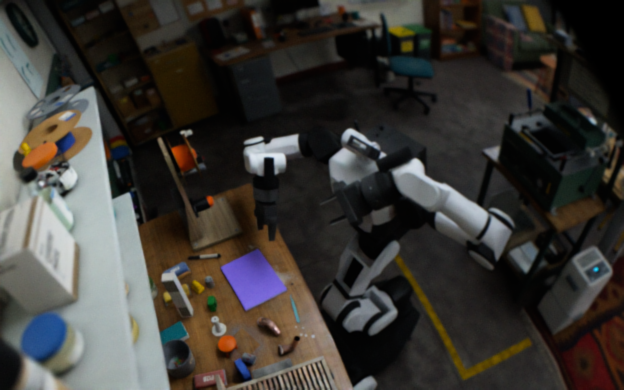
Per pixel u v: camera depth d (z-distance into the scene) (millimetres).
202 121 3601
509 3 1644
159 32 2979
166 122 3744
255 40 2783
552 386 1166
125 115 3537
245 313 1303
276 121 3151
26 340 548
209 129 3501
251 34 2846
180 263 1499
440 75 2546
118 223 1154
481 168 1926
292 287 1268
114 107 3368
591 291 900
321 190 2525
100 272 641
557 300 1156
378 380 1752
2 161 901
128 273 1027
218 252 1488
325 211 2421
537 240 1368
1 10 1278
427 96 2494
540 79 1840
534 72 1912
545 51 1629
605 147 596
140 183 3473
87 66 3238
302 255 2339
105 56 3155
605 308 1038
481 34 2173
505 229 527
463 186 1955
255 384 1033
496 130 1967
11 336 660
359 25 2309
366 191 723
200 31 2975
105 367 539
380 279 2003
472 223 566
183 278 1499
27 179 641
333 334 1810
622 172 653
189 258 1523
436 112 2361
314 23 2611
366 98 2819
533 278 1343
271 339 1212
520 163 1051
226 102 3591
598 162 663
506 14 1731
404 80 2729
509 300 1499
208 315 1366
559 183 829
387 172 682
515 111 1917
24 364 398
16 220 580
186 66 3039
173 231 1655
